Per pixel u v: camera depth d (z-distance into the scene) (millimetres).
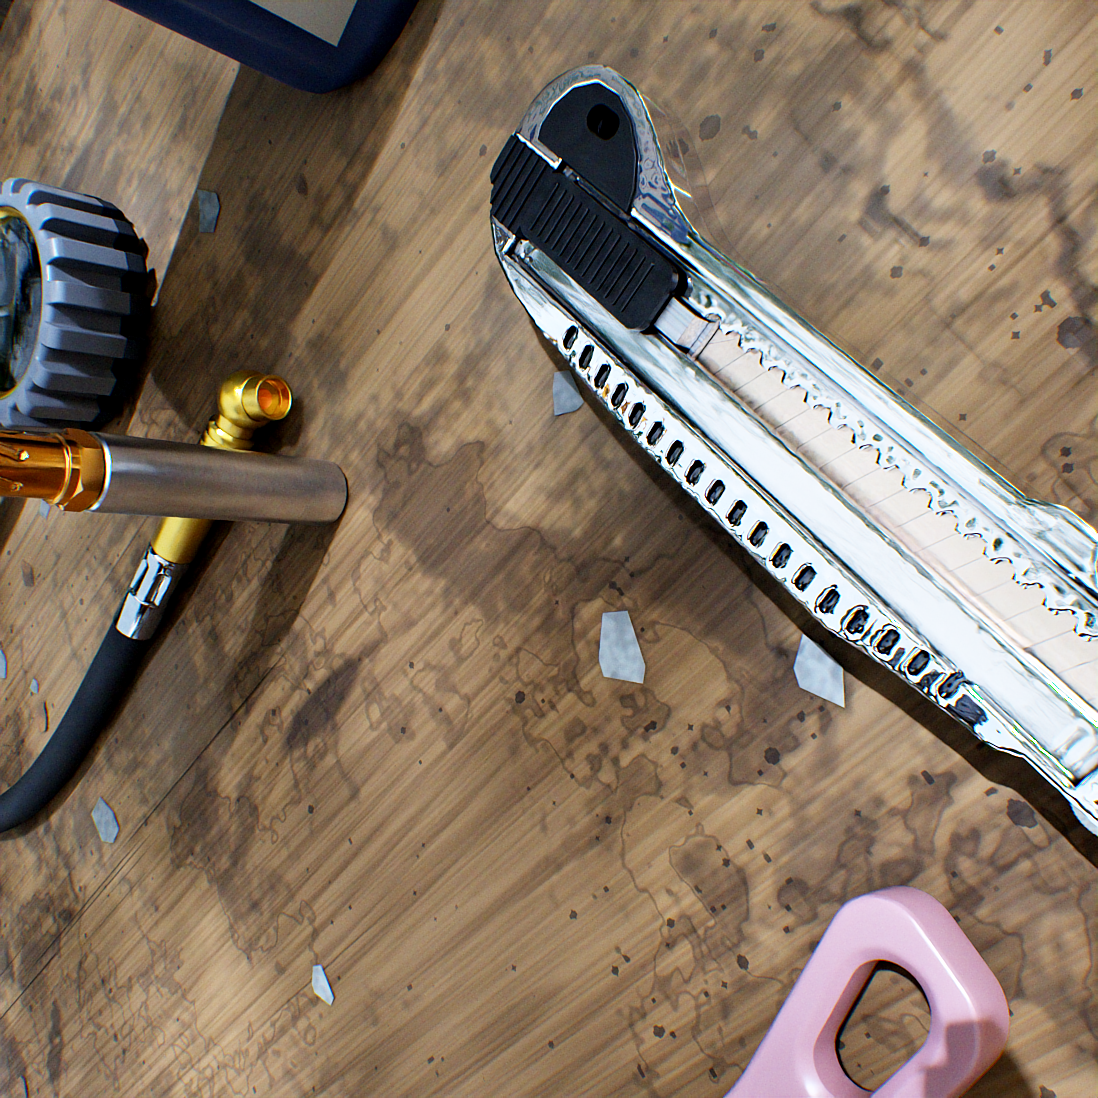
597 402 209
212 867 281
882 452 159
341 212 258
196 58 298
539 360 218
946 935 153
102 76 329
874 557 159
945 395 167
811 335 164
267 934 266
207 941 281
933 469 154
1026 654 148
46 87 351
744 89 191
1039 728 144
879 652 158
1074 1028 153
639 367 186
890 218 174
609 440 207
